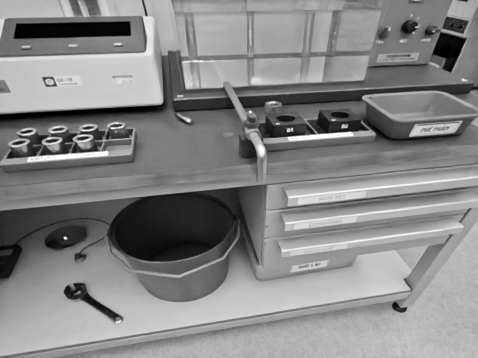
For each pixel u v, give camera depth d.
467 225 0.746
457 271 1.200
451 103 0.575
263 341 0.976
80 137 0.478
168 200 0.956
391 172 0.577
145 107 0.635
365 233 0.670
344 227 0.666
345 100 0.681
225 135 0.548
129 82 0.573
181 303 0.907
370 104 0.550
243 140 0.463
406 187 0.559
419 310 1.066
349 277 0.985
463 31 2.512
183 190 0.512
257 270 0.920
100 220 1.185
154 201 0.939
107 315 0.867
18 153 0.459
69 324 0.853
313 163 0.496
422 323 1.028
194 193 0.949
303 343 0.972
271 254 0.687
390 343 0.974
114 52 0.539
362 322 1.029
